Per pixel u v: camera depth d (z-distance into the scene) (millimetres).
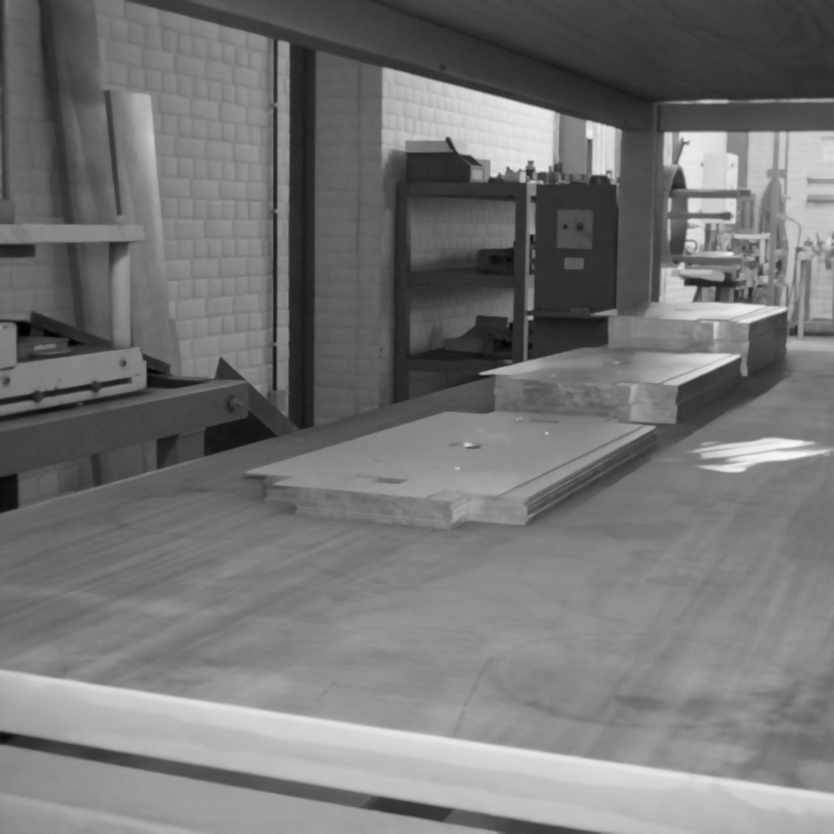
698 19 914
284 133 6239
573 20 928
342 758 362
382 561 535
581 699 381
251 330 6077
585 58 1138
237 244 5916
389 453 709
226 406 3287
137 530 583
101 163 4815
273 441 825
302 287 7395
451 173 7322
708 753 343
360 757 361
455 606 473
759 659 418
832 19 902
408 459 692
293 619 455
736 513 633
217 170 5733
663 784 332
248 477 707
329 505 612
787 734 356
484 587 498
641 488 691
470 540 572
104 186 4824
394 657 416
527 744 347
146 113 5158
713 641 436
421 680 396
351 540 570
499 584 503
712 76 1257
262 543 562
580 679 398
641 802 335
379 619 456
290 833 338
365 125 7231
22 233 2645
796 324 15544
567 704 377
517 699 381
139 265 5083
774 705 378
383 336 7367
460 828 342
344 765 362
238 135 5869
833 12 873
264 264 6142
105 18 4968
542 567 529
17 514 611
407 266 7431
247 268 6011
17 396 2694
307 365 7452
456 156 7302
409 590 493
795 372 1261
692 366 1034
